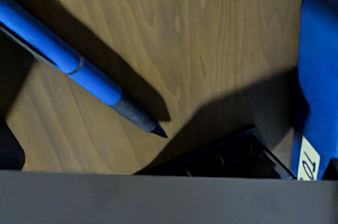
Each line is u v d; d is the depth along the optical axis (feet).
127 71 0.985
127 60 0.971
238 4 1.029
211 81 1.110
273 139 1.336
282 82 1.229
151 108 1.067
